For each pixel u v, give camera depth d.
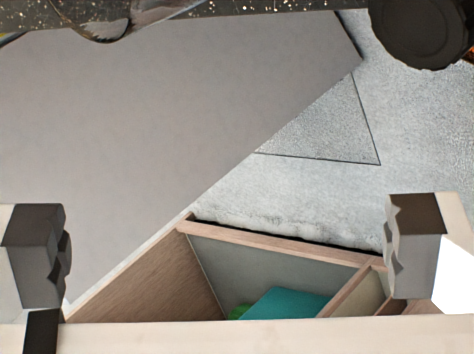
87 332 0.128
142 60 1.416
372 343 0.123
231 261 2.482
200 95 1.479
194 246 2.570
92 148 1.339
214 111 1.492
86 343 0.125
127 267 2.415
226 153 1.496
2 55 1.266
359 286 2.010
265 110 1.562
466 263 0.154
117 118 1.373
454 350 0.121
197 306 2.633
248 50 1.557
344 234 2.157
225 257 2.490
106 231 1.336
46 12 0.739
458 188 1.803
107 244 1.334
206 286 2.651
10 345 0.125
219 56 1.515
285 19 1.622
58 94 1.315
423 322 0.127
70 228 1.299
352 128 1.906
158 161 1.410
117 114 1.374
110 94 1.371
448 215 0.163
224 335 0.126
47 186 1.285
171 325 0.129
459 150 1.735
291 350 0.122
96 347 0.124
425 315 0.129
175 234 2.532
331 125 1.944
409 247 0.161
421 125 1.763
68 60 1.333
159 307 2.519
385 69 1.732
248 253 2.394
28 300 0.169
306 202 2.185
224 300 2.659
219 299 2.676
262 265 2.384
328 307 1.940
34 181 1.273
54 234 0.167
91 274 1.310
